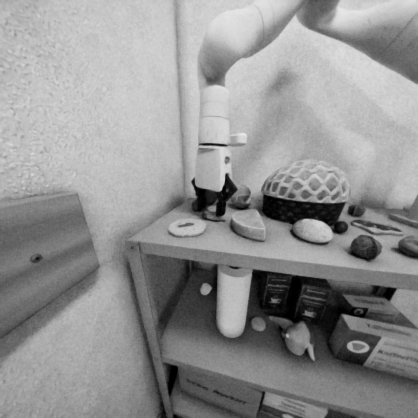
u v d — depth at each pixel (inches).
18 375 6.79
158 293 19.69
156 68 15.78
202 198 16.45
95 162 9.96
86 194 9.52
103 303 11.31
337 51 16.91
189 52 19.91
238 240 11.60
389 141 18.51
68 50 7.95
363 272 8.50
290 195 13.93
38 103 6.95
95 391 11.00
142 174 14.84
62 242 7.75
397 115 17.57
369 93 17.48
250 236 11.57
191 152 24.23
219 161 12.66
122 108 11.83
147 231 13.02
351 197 21.46
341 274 8.83
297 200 13.53
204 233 12.73
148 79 14.65
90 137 9.51
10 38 5.93
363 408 12.78
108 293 11.72
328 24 13.21
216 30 9.49
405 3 10.43
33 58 6.65
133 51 12.47
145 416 18.34
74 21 8.10
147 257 16.67
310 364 15.87
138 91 13.43
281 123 20.35
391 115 17.69
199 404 21.96
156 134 16.70
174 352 16.93
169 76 18.50
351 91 17.77
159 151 17.56
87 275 9.22
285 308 22.30
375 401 13.16
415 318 25.42
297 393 13.78
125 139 12.37
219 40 9.67
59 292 7.74
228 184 13.23
